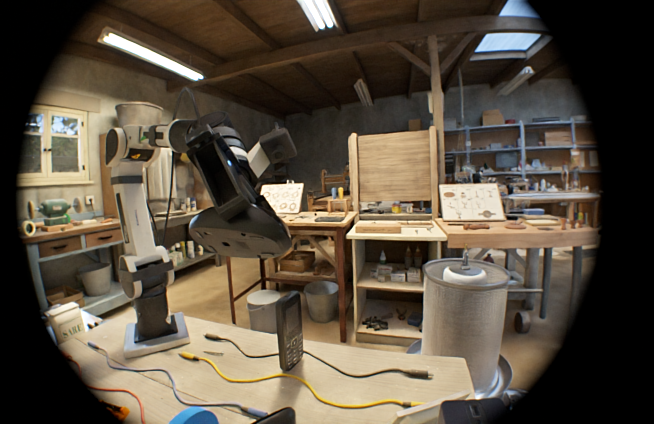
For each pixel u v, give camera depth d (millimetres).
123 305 2418
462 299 857
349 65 3904
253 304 1911
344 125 6523
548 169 4352
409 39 2461
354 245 1732
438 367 399
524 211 1970
